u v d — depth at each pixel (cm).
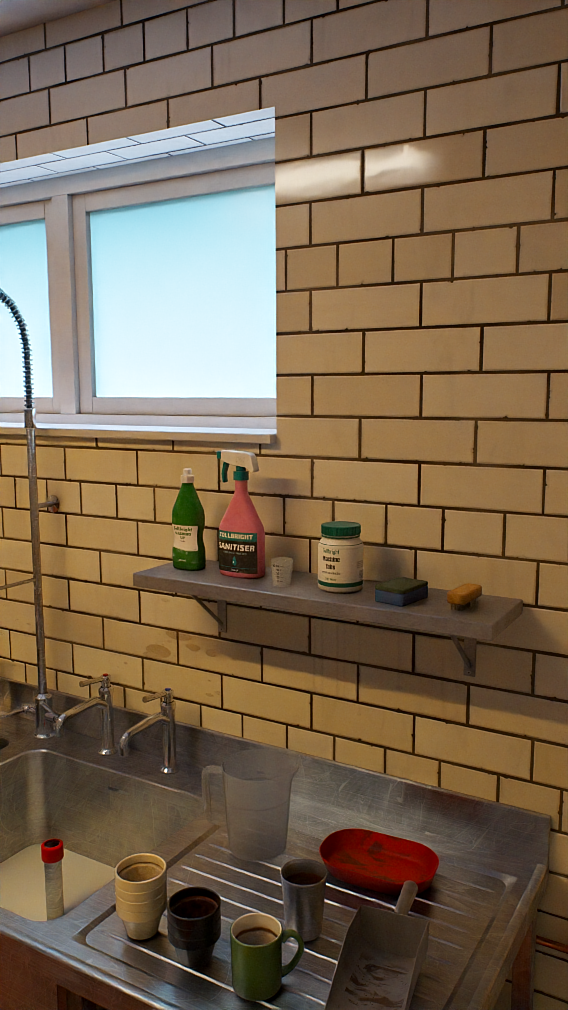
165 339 216.9
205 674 197.5
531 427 151.0
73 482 212.0
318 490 175.4
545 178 144.4
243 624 189.9
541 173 144.7
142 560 203.3
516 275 149.0
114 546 207.5
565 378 146.9
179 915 134.1
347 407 169.5
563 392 147.3
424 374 160.2
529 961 156.9
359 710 177.0
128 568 206.0
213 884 153.8
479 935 139.2
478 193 150.6
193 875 156.7
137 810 195.6
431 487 162.3
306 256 170.0
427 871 156.6
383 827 172.5
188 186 205.1
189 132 186.4
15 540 226.0
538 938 159.0
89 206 222.2
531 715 157.7
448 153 152.5
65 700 221.4
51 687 225.9
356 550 159.5
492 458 155.4
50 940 137.3
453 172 152.5
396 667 171.2
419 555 165.4
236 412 206.2
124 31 186.4
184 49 178.9
